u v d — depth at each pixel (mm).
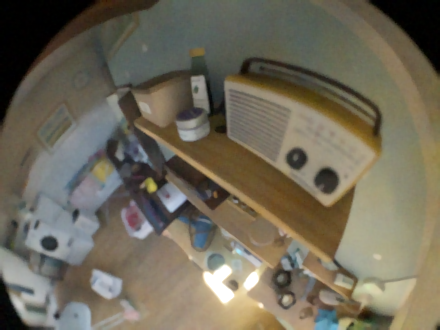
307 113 105
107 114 1197
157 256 1496
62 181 1007
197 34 163
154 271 1402
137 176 1095
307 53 113
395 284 213
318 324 501
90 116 984
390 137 109
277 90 111
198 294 1294
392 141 109
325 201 159
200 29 148
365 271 344
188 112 221
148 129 289
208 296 1285
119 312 1053
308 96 99
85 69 454
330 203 157
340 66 96
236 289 621
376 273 294
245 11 81
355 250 338
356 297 517
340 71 103
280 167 188
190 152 232
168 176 603
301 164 139
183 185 544
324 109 92
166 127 283
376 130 71
